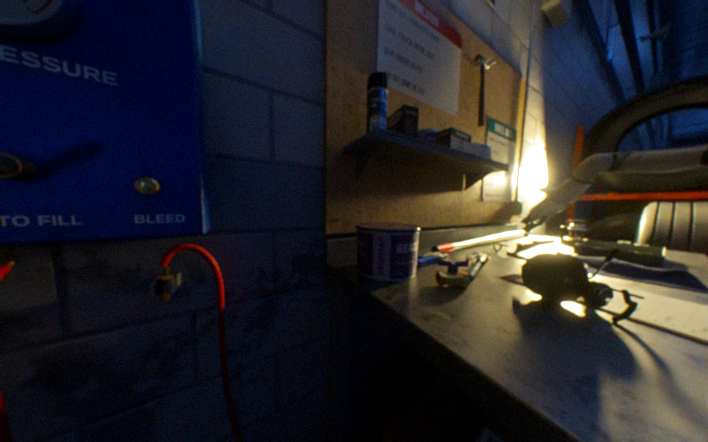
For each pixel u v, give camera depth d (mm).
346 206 659
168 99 362
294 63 556
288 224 586
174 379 474
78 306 385
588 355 250
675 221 1082
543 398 193
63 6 279
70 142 308
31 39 282
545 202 824
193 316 484
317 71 592
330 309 664
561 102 1777
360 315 721
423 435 512
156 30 347
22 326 353
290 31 543
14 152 283
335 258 645
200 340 495
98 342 403
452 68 887
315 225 631
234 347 537
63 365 382
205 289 491
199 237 476
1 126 276
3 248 306
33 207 295
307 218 615
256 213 537
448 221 975
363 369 751
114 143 332
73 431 397
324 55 595
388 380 831
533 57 1387
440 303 380
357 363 733
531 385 207
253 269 546
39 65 288
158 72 352
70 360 386
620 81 3224
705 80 1512
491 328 304
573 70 1882
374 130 490
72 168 311
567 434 164
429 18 785
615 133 1888
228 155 494
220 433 537
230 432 550
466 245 873
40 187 297
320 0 579
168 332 461
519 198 1465
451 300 393
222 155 488
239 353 544
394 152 619
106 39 318
